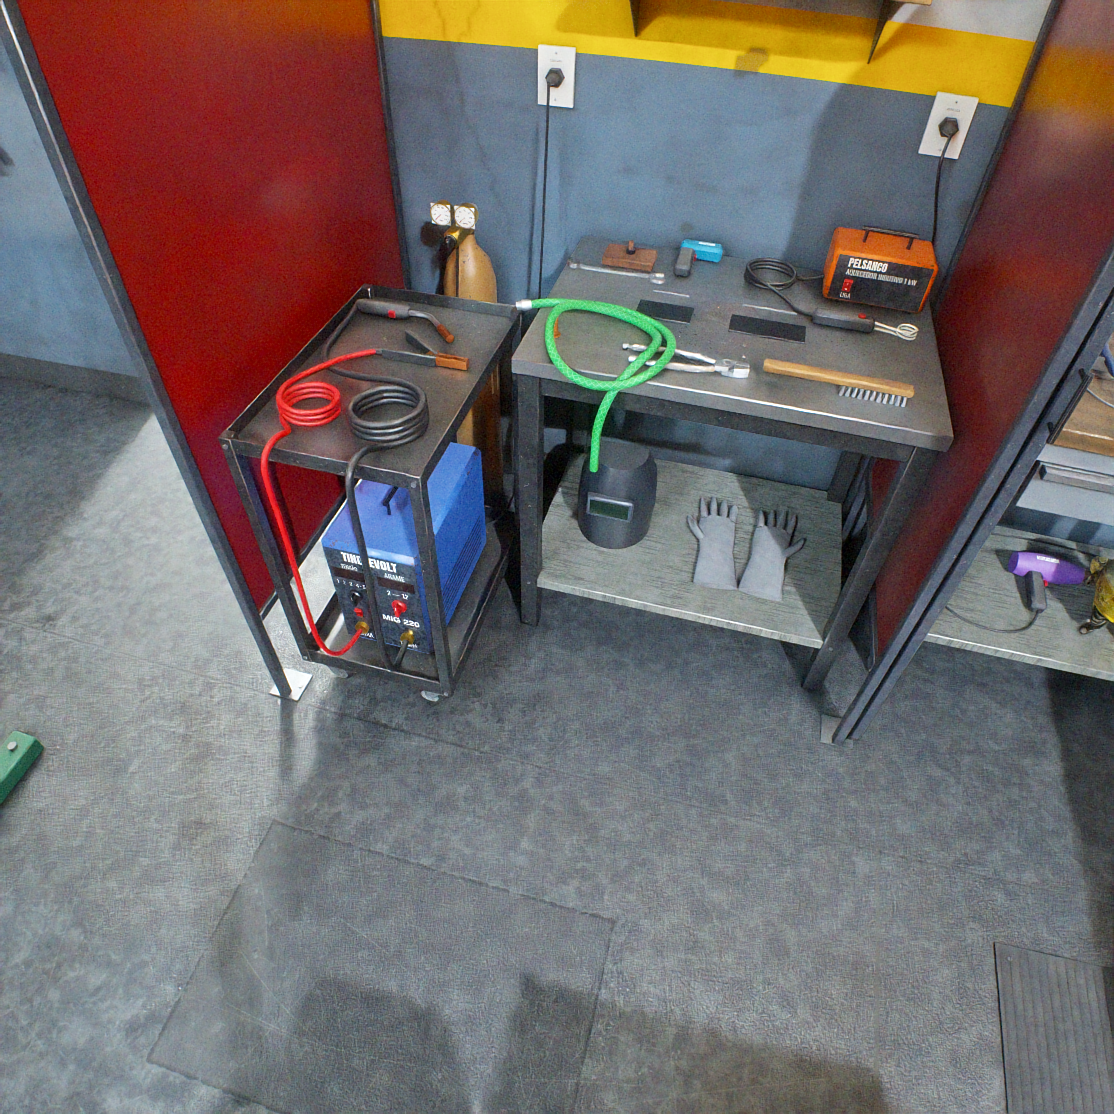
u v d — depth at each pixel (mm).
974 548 1303
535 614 2030
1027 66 1357
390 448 1369
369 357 1582
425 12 1579
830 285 1616
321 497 1865
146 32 1023
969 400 1392
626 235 1828
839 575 1964
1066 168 1127
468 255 1846
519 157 1758
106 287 1070
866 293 1607
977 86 1415
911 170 1557
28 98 879
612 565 1965
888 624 1621
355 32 1542
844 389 1386
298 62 1381
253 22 1234
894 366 1474
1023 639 1832
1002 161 1448
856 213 1650
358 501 1719
